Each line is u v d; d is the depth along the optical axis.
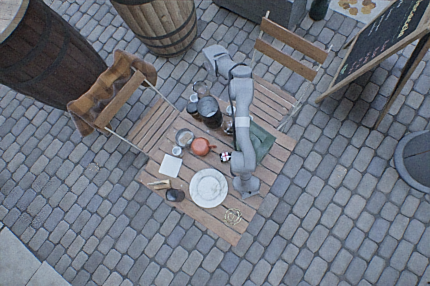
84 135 1.447
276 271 1.761
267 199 1.882
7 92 2.383
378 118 1.934
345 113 1.966
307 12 2.223
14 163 2.192
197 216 1.203
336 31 2.148
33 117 2.287
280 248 1.792
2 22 1.191
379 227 1.752
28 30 1.354
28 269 1.959
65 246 1.972
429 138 1.553
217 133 1.289
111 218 1.981
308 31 2.177
